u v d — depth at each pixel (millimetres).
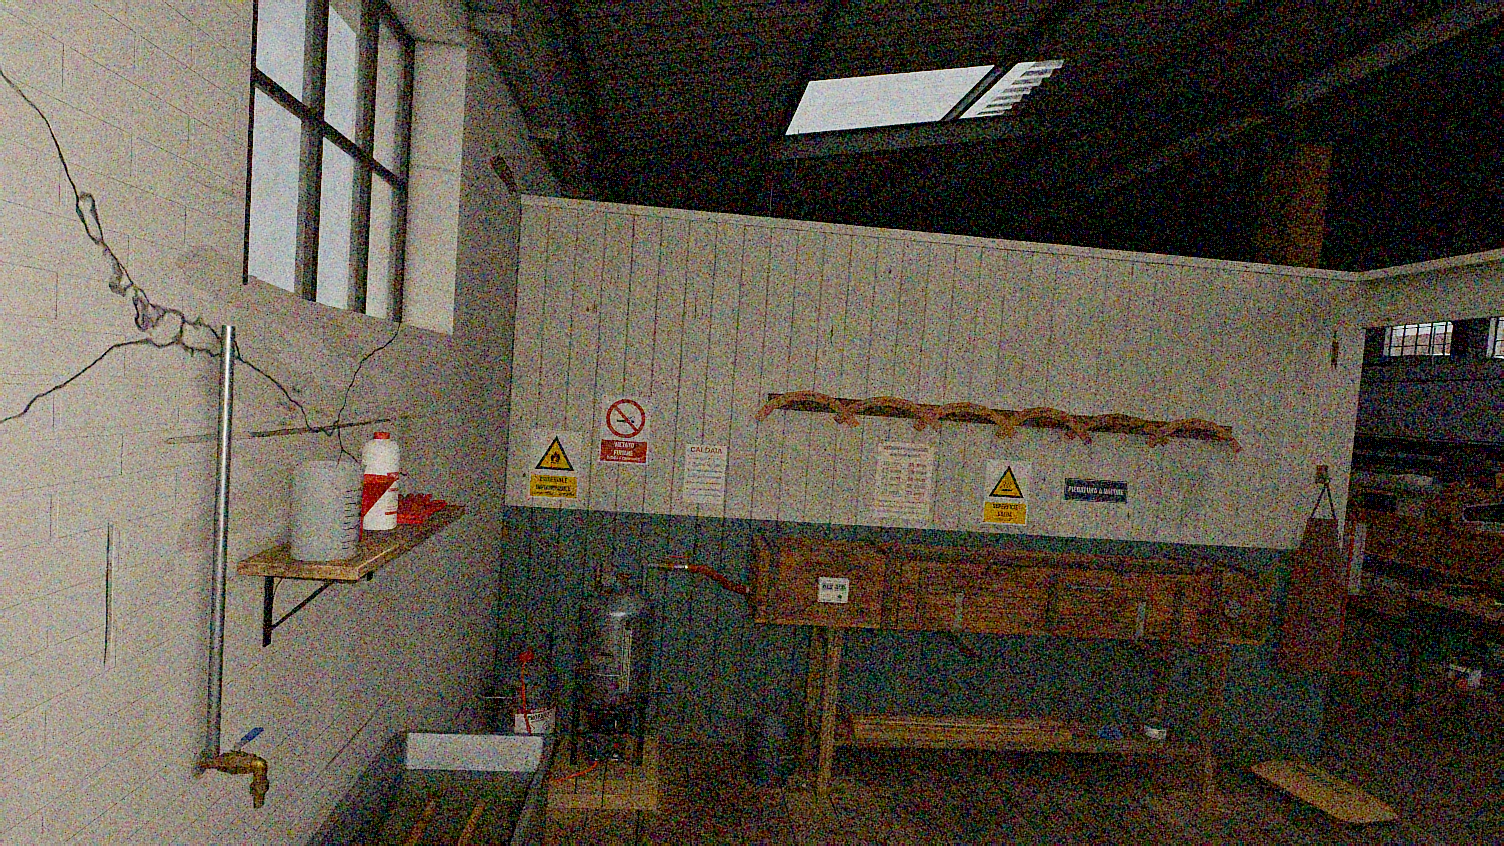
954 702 4250
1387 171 19423
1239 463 4323
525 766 2355
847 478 4124
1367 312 4315
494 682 4019
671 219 3964
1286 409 4330
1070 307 4183
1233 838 3557
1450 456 8475
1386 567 7732
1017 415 4114
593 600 3513
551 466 3977
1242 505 4339
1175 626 3760
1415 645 5336
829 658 3603
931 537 4192
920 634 4210
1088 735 3961
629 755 3661
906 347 4113
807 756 4035
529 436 3960
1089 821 3617
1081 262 4174
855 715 3928
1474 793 4195
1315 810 3852
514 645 3870
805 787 3691
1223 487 4322
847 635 4174
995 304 4144
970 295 4129
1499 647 6394
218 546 1380
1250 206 23686
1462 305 3797
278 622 1616
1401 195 20137
